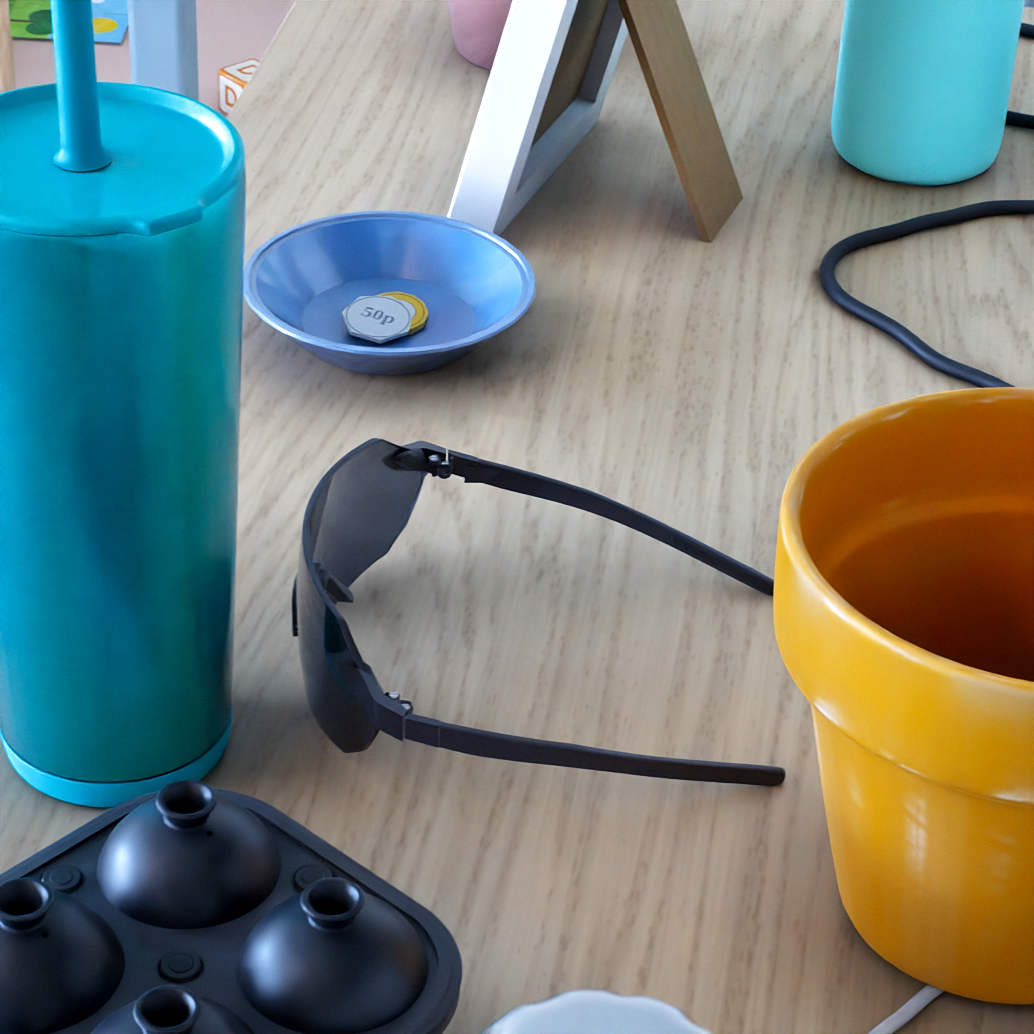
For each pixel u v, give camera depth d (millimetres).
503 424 959
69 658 739
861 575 735
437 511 911
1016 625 762
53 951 641
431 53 1221
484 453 942
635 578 882
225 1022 624
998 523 749
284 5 2457
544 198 1106
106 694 747
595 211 1097
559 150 1117
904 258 1073
